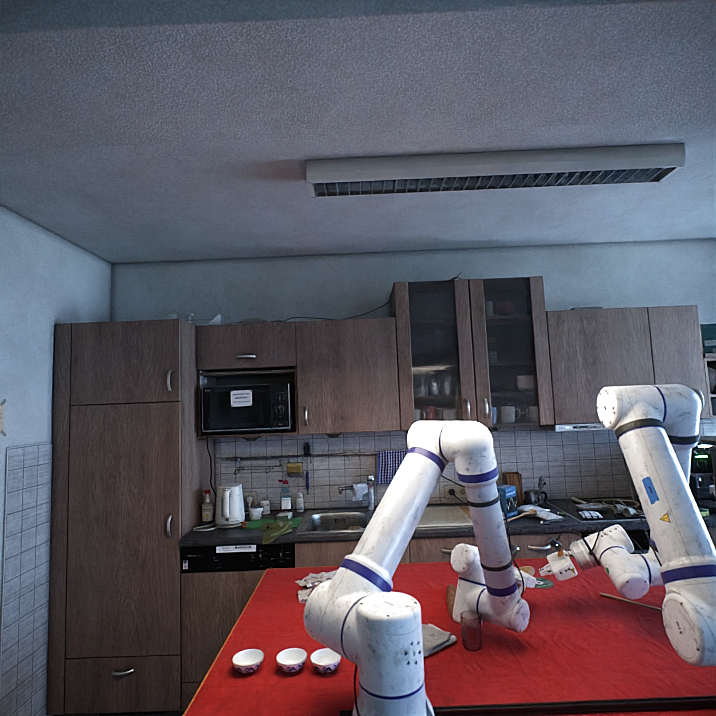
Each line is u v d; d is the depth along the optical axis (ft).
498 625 5.001
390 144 6.081
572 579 6.725
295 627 5.618
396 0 3.215
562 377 9.117
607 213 8.748
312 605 4.201
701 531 4.030
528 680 4.399
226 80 3.802
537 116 4.467
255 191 7.270
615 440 10.061
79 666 7.981
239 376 10.093
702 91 4.188
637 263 10.446
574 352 9.160
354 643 3.721
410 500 4.655
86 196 7.211
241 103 4.100
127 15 3.232
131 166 6.374
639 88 4.111
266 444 10.156
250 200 7.583
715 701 3.919
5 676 7.097
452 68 3.768
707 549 3.943
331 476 10.071
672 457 4.422
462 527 8.158
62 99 3.954
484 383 9.126
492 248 10.524
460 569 5.337
